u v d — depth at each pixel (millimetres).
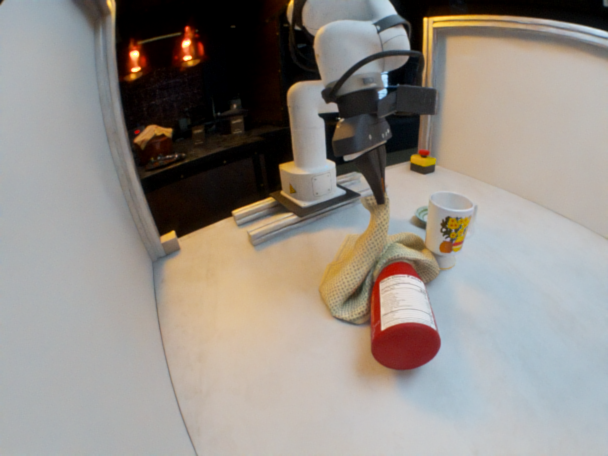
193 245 538
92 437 68
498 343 328
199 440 212
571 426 205
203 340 332
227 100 2873
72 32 101
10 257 51
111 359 144
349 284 373
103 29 190
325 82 281
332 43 242
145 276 379
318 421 251
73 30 101
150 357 240
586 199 586
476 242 540
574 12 1587
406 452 220
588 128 497
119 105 297
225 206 1182
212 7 1990
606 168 498
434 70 793
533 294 403
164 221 983
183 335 334
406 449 223
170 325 347
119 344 173
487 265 475
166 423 181
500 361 304
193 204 1057
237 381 285
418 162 886
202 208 1099
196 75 2463
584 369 266
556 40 437
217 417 241
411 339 262
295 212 576
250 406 259
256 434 231
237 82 2825
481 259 491
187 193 1014
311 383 291
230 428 232
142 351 224
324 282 423
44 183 98
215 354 314
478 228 590
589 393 233
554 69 493
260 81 1444
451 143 905
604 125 452
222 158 1049
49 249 98
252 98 1630
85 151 198
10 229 53
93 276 168
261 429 237
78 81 157
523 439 210
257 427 238
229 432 228
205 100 2726
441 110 871
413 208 670
